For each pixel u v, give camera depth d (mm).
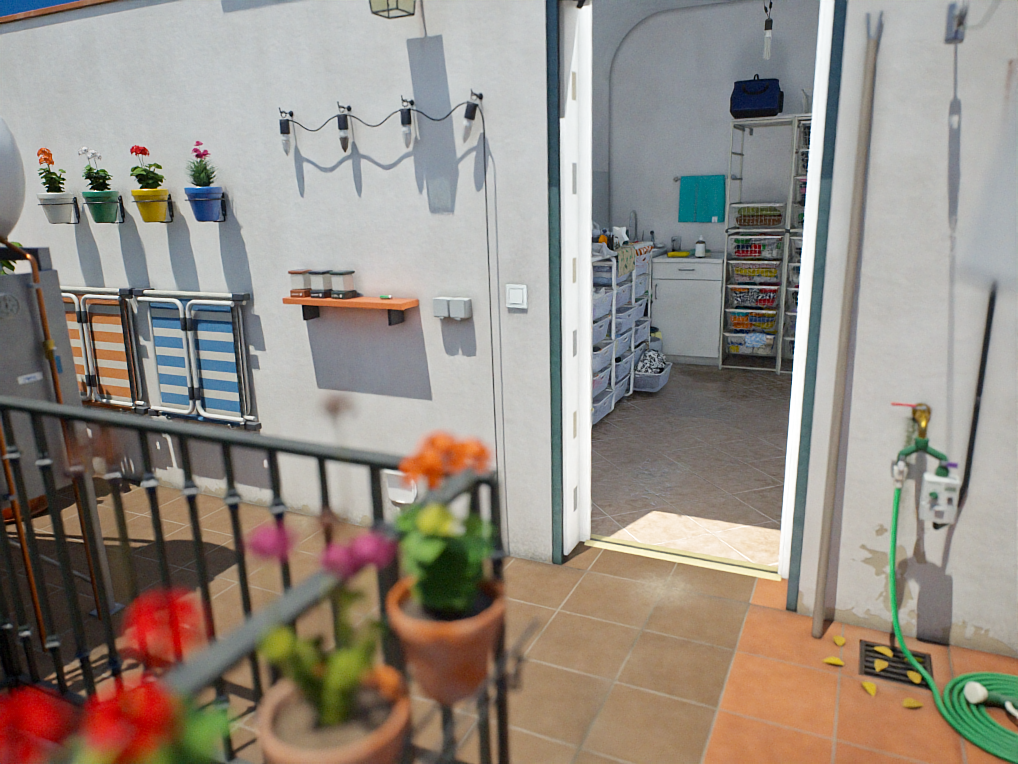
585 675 2256
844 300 2180
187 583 2868
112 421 1679
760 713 2072
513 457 2888
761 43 5771
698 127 6120
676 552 2976
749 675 2234
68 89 3446
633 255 4867
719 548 3018
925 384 2203
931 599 2346
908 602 2378
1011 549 2212
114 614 2667
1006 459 2160
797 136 5822
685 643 2399
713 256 6006
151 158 3327
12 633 2167
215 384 3396
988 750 1900
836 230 2205
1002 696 2056
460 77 2598
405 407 3055
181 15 3058
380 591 1465
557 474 2828
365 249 2949
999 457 2166
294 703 849
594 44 5744
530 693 2183
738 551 2988
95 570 1878
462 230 2742
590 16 2584
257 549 734
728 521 3256
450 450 895
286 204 3063
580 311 2864
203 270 3358
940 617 2347
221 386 3382
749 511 3349
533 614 2588
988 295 2080
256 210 3140
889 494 2323
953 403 2183
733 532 3152
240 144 3090
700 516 3314
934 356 2175
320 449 1438
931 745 1937
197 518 1669
